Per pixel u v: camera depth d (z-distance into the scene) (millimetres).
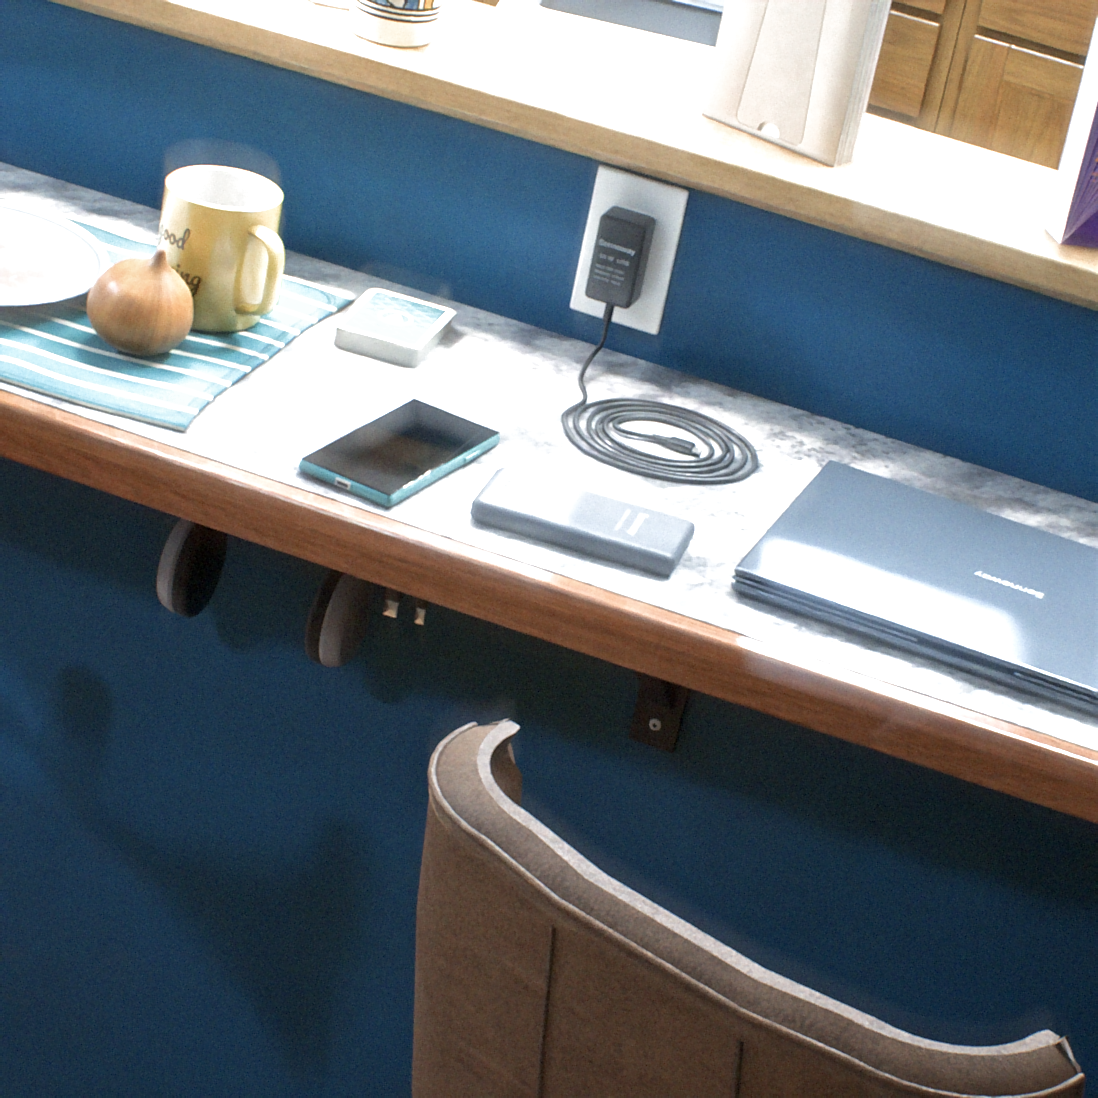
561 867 1666
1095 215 2223
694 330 2346
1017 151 4754
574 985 1674
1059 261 2197
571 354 2350
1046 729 1955
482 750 1756
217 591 2563
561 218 2349
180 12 2349
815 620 2030
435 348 2311
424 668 2524
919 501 2181
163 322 2164
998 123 4749
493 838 1693
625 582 2028
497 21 2448
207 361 2205
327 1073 2700
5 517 2606
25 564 2616
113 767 2659
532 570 2017
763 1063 1601
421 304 2341
